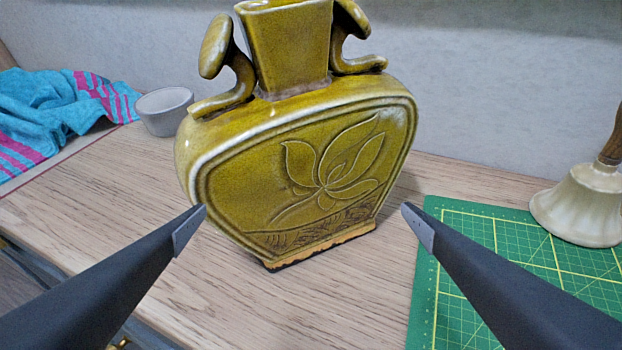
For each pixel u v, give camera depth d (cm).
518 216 33.5
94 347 7.5
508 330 7.9
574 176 29.9
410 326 26.0
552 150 36.0
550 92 32.6
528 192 36.4
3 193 43.2
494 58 33.1
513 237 31.6
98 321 7.7
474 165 40.5
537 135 35.7
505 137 37.5
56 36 69.1
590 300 26.4
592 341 6.2
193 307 28.9
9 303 128.3
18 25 73.7
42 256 37.8
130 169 45.3
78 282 8.4
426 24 34.1
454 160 41.5
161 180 42.9
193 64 54.5
